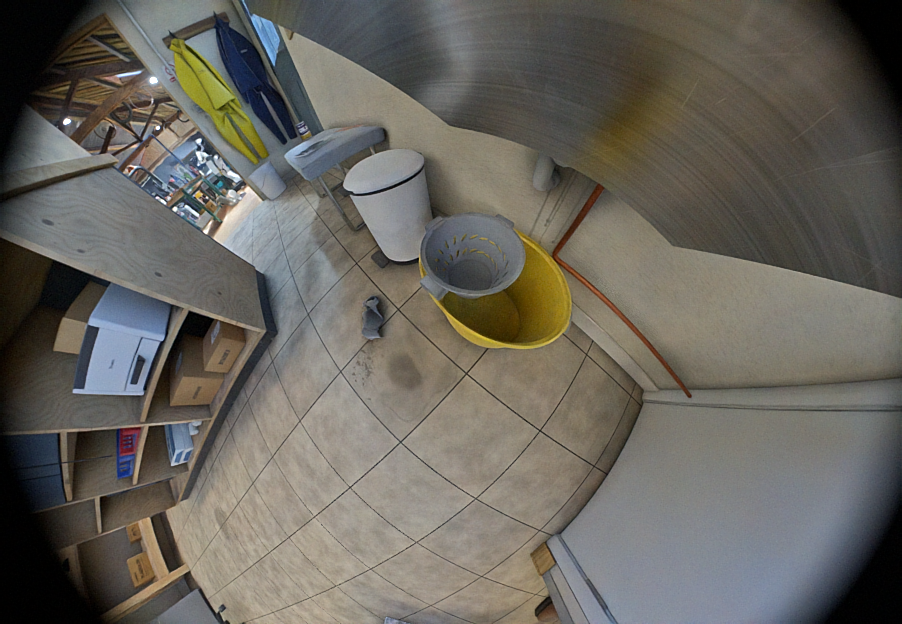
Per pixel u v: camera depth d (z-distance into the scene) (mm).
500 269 414
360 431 420
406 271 644
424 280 305
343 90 308
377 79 240
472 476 378
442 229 373
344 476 342
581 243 348
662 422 291
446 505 330
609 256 309
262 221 891
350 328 555
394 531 265
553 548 200
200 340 271
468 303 594
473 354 533
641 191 74
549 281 384
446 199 579
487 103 85
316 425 406
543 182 234
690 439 165
